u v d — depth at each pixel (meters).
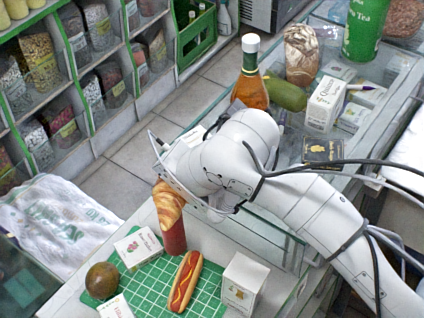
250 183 0.568
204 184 0.685
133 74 2.466
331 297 1.843
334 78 1.169
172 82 2.876
